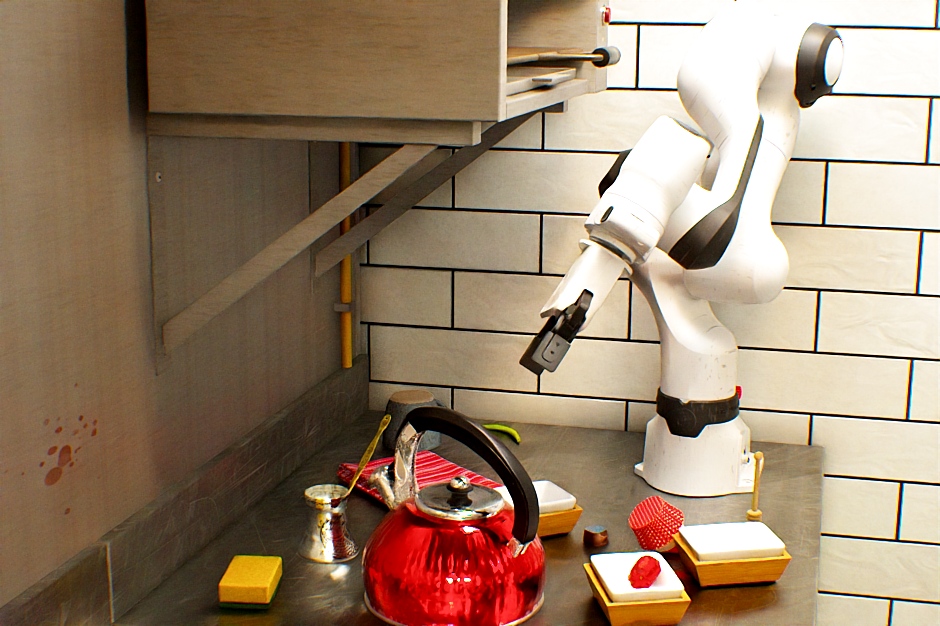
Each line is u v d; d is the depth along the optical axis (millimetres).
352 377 2341
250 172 1923
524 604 1589
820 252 2201
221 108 1546
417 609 1558
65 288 1469
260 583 1617
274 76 1523
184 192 1730
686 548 1722
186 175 1732
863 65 2126
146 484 1676
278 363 2065
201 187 1776
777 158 2026
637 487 2051
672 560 1777
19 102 1363
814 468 2138
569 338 1634
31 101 1384
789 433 2272
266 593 1615
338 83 1506
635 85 2223
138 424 1648
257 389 1994
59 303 1459
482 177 2315
